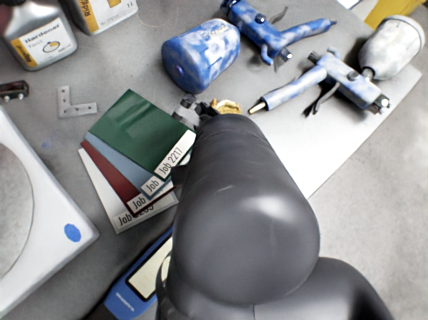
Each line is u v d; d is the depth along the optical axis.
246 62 0.532
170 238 0.386
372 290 0.157
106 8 0.487
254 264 0.130
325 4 0.601
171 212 0.434
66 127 0.460
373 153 1.534
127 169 0.439
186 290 0.143
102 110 0.475
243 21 0.505
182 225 0.131
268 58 0.497
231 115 0.268
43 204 0.372
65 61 0.497
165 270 0.374
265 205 0.122
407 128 1.608
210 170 0.149
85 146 0.447
